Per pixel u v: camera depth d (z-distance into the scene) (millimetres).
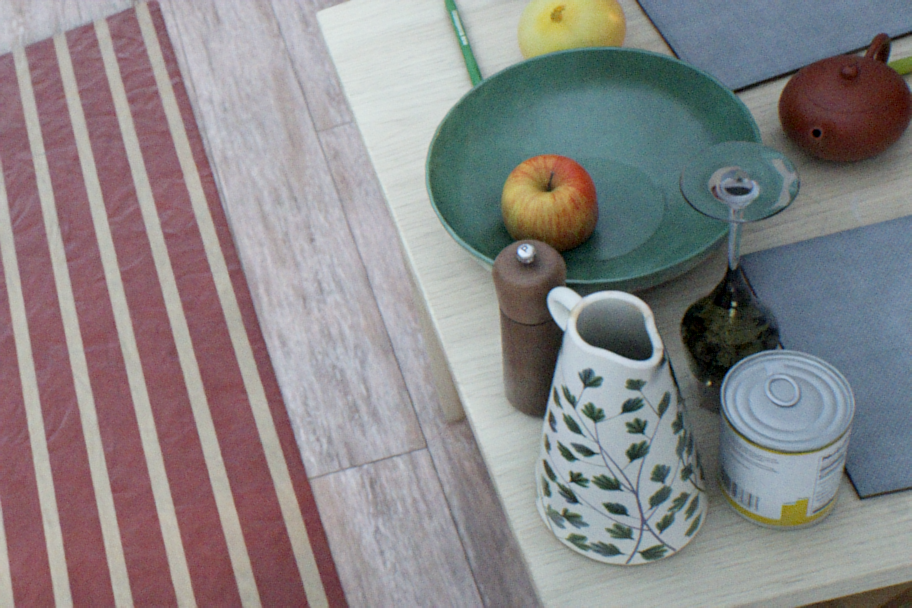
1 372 2207
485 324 1109
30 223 2392
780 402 874
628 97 1159
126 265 2255
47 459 2071
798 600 915
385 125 1277
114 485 2001
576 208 1073
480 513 1786
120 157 2415
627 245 1101
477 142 1184
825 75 1067
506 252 948
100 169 2414
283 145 2305
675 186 1115
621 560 945
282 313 2093
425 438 1880
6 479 2075
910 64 1108
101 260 2281
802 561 914
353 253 2116
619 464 877
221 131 2375
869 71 1055
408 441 1886
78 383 2140
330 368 2002
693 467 907
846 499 928
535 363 989
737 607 915
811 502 901
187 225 2263
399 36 1342
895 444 934
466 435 1862
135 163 2393
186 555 1891
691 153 1115
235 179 2295
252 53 2469
